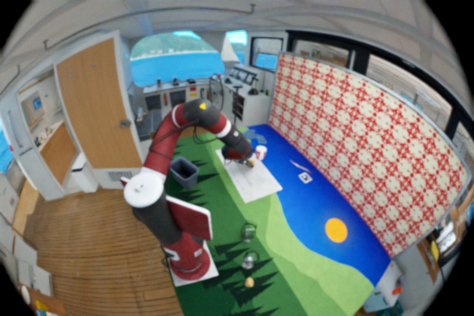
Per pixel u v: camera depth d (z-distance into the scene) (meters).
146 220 0.277
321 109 1.066
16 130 0.594
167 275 1.154
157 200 0.262
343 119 0.900
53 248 0.873
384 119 0.597
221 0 0.765
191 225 0.341
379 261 0.533
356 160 0.859
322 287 0.523
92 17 0.458
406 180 0.489
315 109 1.124
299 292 0.526
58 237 1.037
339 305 0.406
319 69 0.956
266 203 0.971
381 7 0.181
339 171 1.020
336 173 1.051
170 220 0.325
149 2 0.608
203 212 0.293
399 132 0.512
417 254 0.428
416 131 0.394
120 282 0.966
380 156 0.671
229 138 0.669
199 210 0.295
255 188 1.066
